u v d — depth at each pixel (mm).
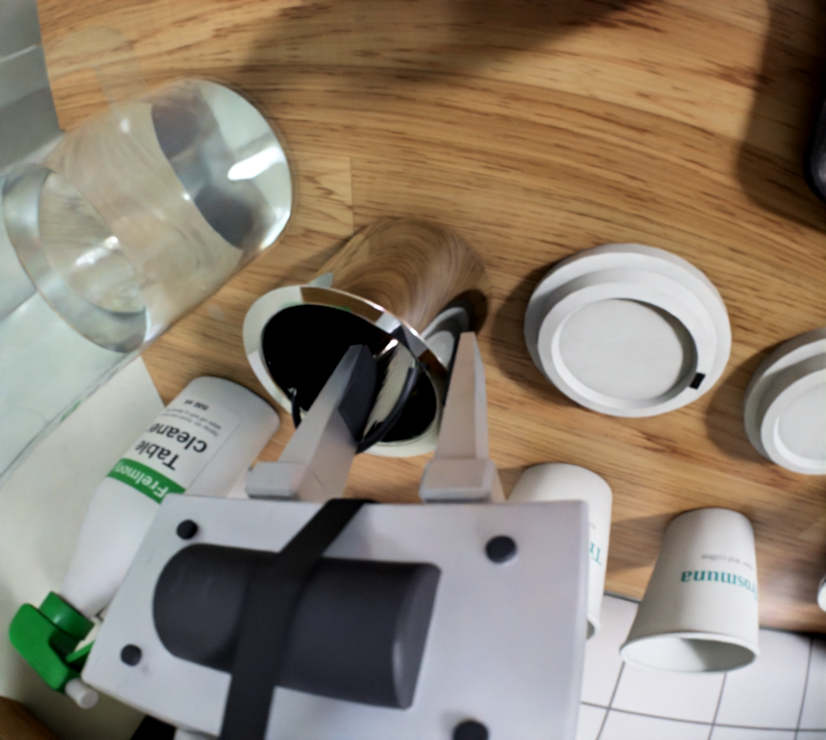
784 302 159
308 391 217
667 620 207
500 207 189
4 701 242
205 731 75
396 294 171
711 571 216
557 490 260
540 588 85
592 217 175
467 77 155
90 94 219
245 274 274
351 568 88
